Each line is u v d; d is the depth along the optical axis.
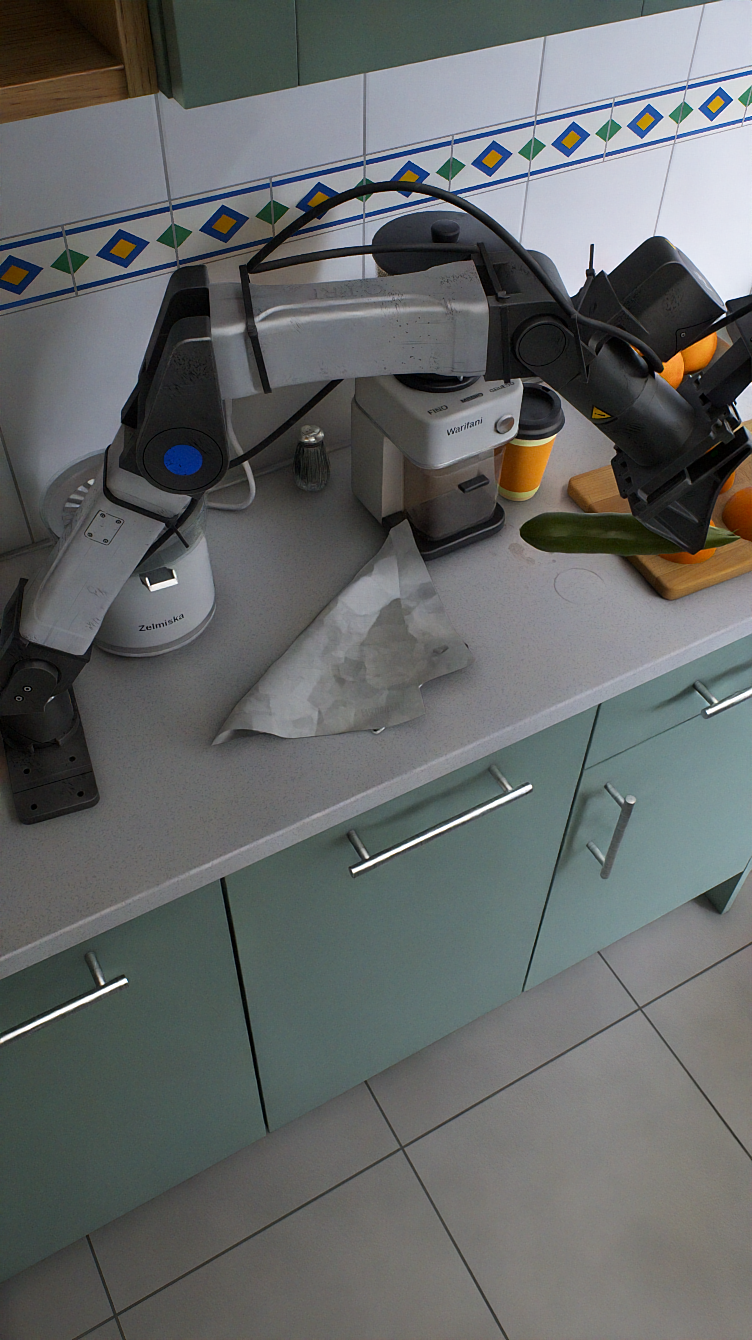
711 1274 1.536
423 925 1.278
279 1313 1.494
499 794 1.144
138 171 0.954
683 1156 1.639
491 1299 1.510
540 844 1.289
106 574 0.844
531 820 1.229
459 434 1.046
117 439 0.796
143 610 1.013
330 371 0.733
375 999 1.360
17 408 1.051
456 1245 1.554
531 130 1.129
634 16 0.704
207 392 0.708
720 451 0.807
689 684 1.195
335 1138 1.646
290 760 0.994
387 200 1.100
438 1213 1.581
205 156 0.975
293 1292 1.511
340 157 1.042
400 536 1.161
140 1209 1.576
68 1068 1.077
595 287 0.755
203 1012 1.143
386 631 1.099
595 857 1.353
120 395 1.099
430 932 1.303
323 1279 1.522
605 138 1.184
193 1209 1.577
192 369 0.694
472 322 0.709
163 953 1.017
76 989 0.982
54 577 0.844
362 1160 1.626
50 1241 1.365
